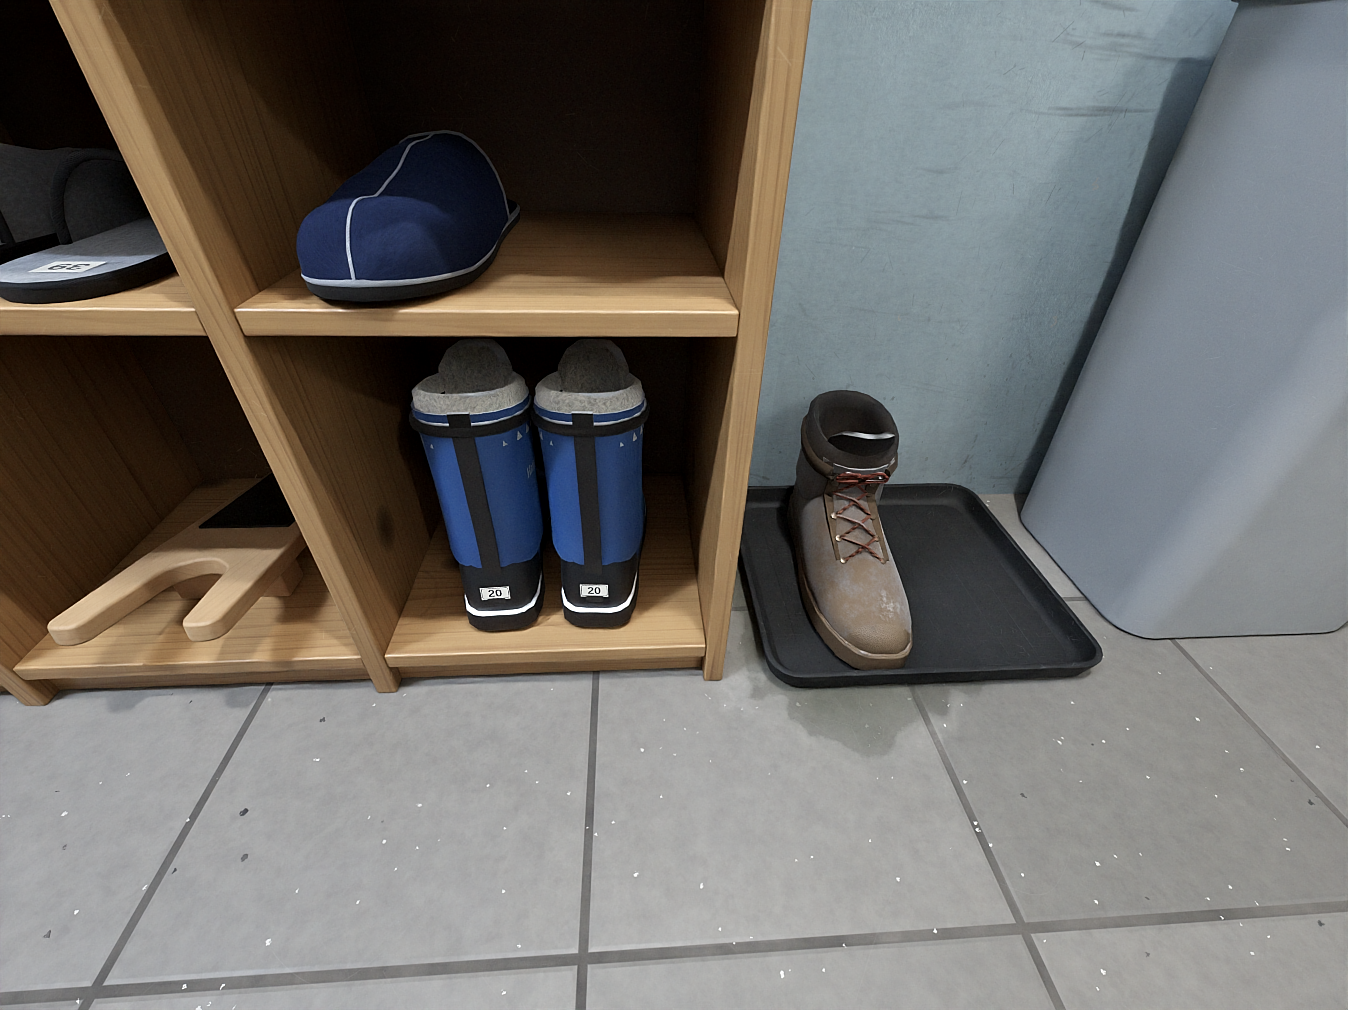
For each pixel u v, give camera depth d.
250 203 0.334
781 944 0.384
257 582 0.485
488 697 0.527
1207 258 0.491
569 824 0.441
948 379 0.692
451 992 0.360
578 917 0.393
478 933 0.384
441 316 0.325
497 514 0.458
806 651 0.572
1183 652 0.590
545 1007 0.355
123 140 0.265
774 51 0.261
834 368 0.673
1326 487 0.475
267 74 0.352
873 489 0.595
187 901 0.394
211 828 0.432
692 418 0.603
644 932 0.387
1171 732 0.517
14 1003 0.350
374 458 0.489
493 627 0.515
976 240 0.596
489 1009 0.354
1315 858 0.436
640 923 0.391
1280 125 0.432
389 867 0.414
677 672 0.554
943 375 0.688
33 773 0.461
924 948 0.384
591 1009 0.355
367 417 0.477
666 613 0.547
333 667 0.503
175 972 0.364
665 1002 0.359
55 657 0.489
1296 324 0.427
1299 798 0.472
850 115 0.522
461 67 0.477
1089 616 0.626
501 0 0.453
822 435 0.586
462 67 0.477
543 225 0.497
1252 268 0.456
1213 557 0.524
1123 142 0.549
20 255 0.373
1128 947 0.388
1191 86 0.525
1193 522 0.519
